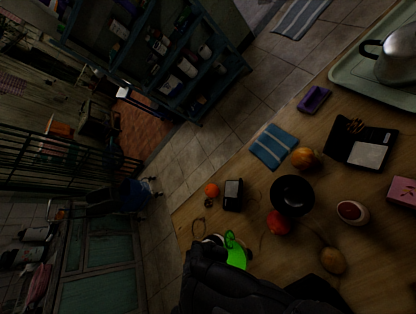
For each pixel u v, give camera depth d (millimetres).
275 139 663
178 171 2187
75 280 1600
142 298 1845
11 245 1923
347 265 444
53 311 1410
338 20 1431
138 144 3183
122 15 1456
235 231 663
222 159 1781
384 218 428
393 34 434
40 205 2318
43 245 2068
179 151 2300
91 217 1938
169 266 1808
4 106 3020
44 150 2627
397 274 395
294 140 615
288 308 106
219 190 771
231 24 1818
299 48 1584
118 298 1706
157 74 1571
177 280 1687
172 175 2242
